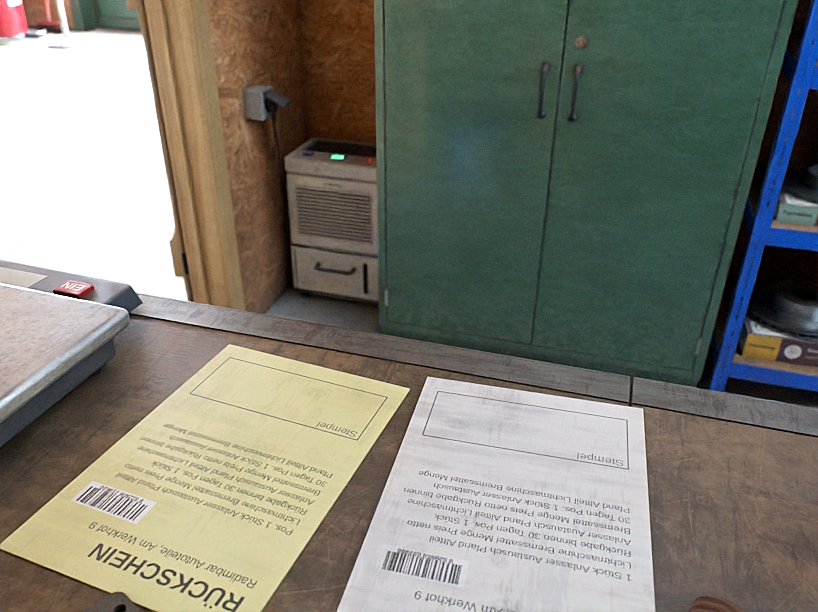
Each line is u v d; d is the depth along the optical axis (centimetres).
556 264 184.8
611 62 157.8
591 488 41.3
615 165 168.3
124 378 50.3
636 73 157.4
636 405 48.2
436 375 51.0
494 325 199.1
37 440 44.6
